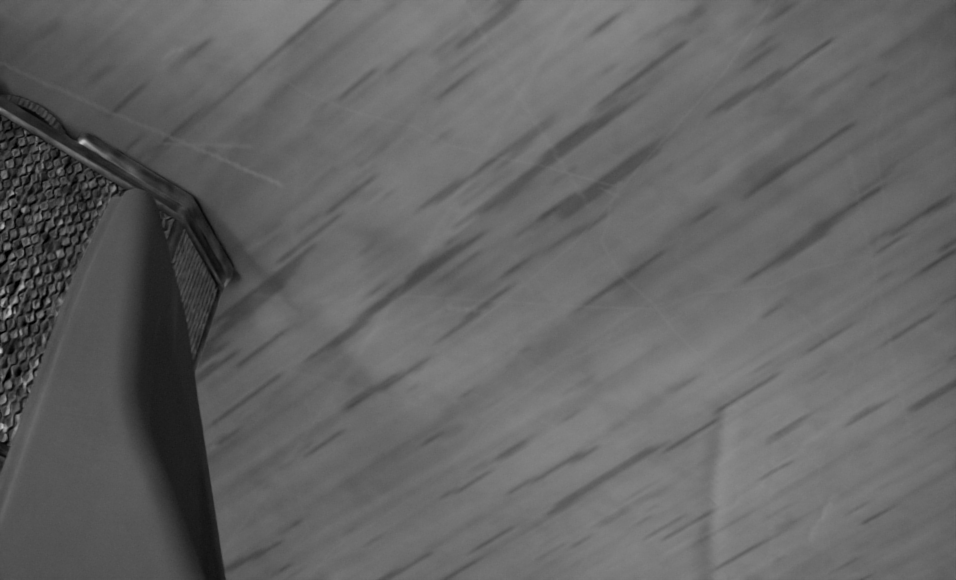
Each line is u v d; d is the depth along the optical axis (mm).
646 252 148
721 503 165
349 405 161
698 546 168
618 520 167
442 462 165
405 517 170
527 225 147
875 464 160
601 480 164
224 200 149
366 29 137
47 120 144
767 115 139
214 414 164
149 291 113
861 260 146
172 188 147
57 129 144
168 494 92
